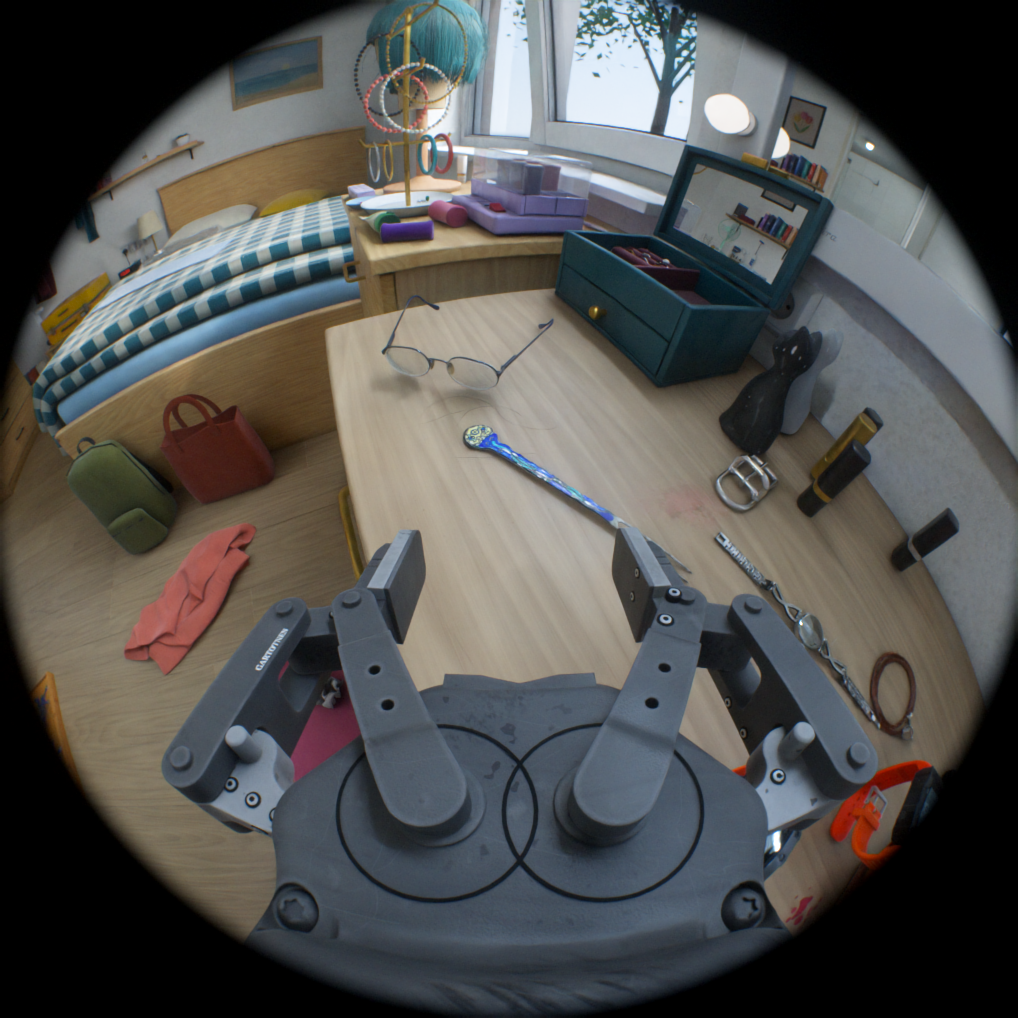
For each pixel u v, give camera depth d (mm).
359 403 257
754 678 79
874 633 176
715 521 222
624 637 176
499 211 356
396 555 110
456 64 333
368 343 305
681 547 209
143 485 779
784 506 236
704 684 162
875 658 165
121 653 663
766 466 249
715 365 305
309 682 82
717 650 82
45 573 696
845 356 263
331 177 1655
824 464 237
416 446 237
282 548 959
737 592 193
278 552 951
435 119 948
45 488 912
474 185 417
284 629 75
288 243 794
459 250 353
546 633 175
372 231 385
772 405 228
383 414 252
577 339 331
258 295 772
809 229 198
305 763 333
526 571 193
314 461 1150
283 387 993
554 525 211
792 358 196
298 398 1053
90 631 659
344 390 265
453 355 299
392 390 267
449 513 210
